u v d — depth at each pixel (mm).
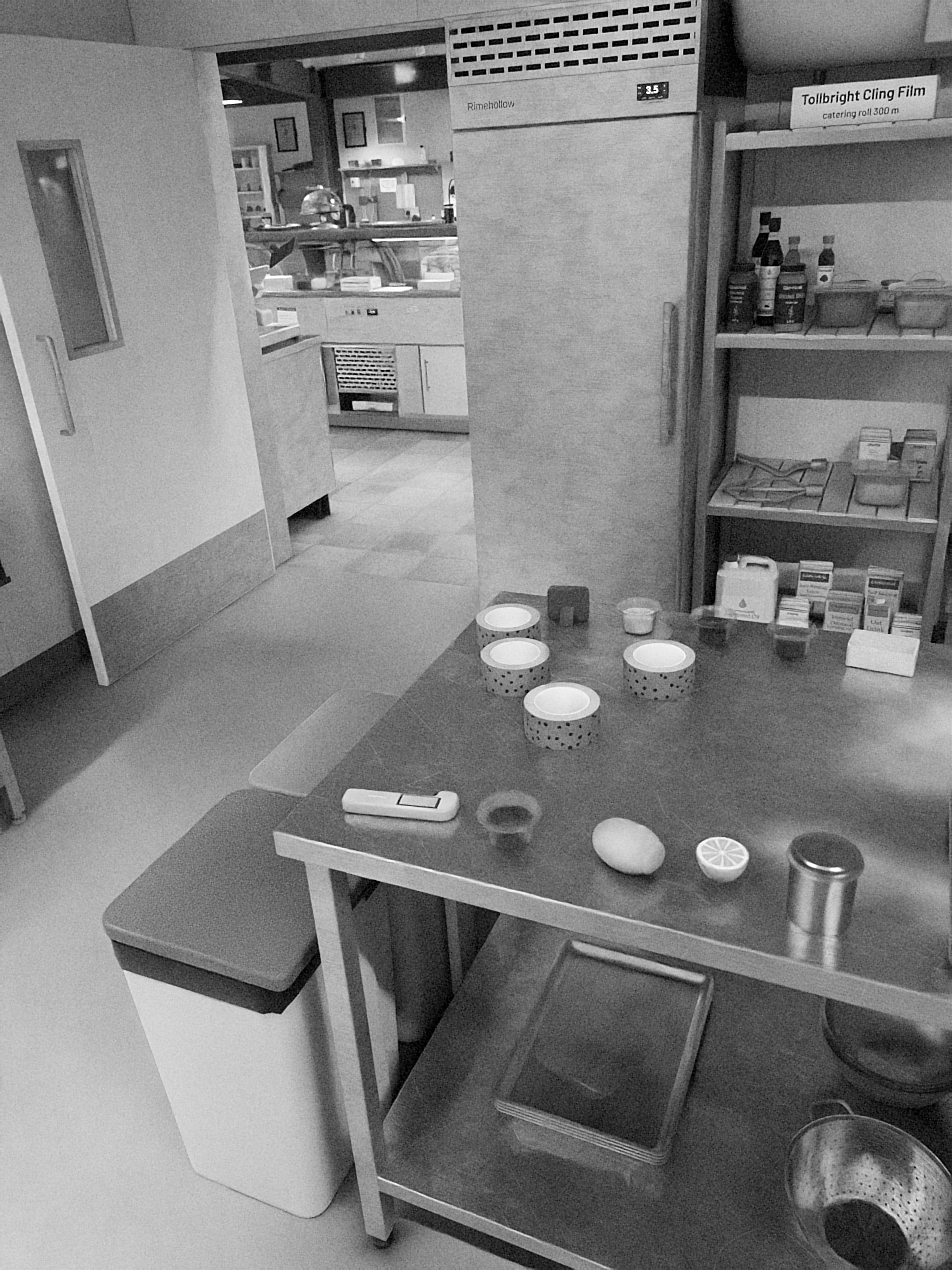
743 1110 1658
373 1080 1529
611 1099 1664
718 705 1492
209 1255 1696
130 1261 1696
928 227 2880
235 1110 1657
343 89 9895
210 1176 1807
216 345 3863
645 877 1157
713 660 1620
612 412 2789
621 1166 1581
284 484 4677
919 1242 1418
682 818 1252
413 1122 1674
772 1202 1516
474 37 2525
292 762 1927
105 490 3423
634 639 1704
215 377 3882
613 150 2495
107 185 3263
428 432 6512
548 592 1767
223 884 1615
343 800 1298
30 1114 1970
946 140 2776
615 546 2964
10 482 3364
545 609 1835
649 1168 1576
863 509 2835
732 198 2935
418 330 6177
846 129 2423
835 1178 1503
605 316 2681
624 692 1544
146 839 2745
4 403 3302
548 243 2659
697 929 1077
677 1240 1473
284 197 10644
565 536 3018
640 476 2837
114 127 3260
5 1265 1704
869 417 3165
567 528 3003
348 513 5137
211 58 3714
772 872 1152
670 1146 1570
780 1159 1577
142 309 3476
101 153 3223
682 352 2640
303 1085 1593
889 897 1104
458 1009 1885
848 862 1030
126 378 3447
